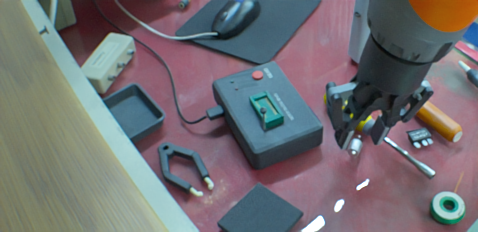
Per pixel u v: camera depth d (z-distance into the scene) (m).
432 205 0.609
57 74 0.167
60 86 0.163
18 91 0.160
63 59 0.401
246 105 0.656
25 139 0.145
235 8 0.811
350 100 0.605
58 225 0.126
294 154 0.644
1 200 0.128
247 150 0.620
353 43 0.773
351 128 0.607
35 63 0.170
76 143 0.147
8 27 0.184
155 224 0.131
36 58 0.172
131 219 0.131
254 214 0.577
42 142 0.145
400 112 0.612
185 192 0.594
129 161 0.334
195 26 0.825
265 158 0.616
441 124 0.689
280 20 0.854
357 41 0.763
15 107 0.154
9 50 0.174
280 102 0.666
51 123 0.151
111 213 0.131
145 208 0.134
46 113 0.154
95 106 0.366
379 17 0.483
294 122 0.643
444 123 0.687
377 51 0.522
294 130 0.634
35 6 0.453
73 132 0.150
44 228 0.124
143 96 0.686
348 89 0.564
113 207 0.133
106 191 0.136
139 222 0.130
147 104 0.685
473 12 0.453
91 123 0.154
